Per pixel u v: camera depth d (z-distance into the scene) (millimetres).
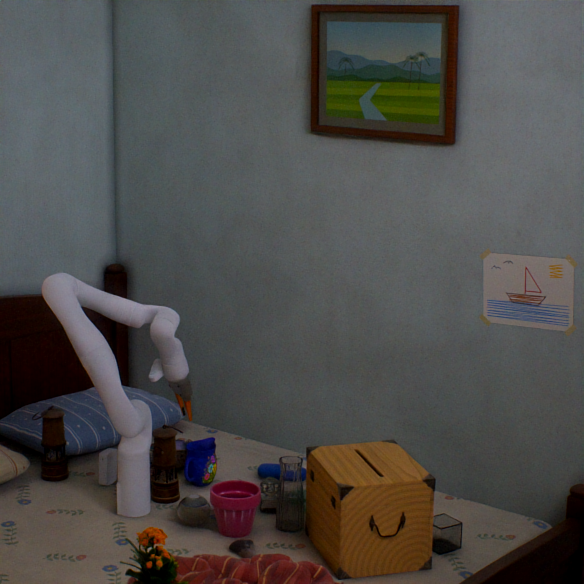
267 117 3909
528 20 3274
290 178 3889
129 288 4453
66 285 3279
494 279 3470
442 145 3510
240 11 3910
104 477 3592
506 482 3554
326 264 3852
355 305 3804
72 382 4317
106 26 4274
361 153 3697
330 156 3773
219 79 4013
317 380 3952
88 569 3060
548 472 3458
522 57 3303
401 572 3047
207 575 2794
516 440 3510
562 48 3224
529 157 3339
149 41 4190
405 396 3737
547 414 3431
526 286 3408
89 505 3462
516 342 3458
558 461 3432
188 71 4096
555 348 3382
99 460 3590
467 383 3586
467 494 3648
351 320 3824
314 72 3723
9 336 4036
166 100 4182
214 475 3619
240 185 4029
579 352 3336
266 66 3878
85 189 4305
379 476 3025
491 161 3417
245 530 3245
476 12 3370
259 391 4123
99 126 4316
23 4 3964
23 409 3977
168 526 3317
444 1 3429
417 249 3623
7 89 3963
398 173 3623
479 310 3520
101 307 3322
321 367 3932
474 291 3520
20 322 4066
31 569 3059
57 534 3268
